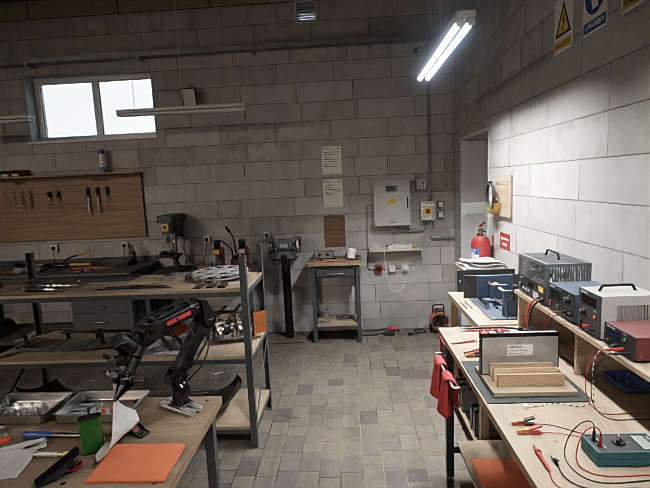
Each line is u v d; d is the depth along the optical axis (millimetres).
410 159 4783
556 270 2104
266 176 4882
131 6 4700
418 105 4701
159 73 4783
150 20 4711
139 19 4715
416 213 4859
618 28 1853
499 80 3294
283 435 3013
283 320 5102
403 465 2636
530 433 1395
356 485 2482
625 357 1455
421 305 5000
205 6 4665
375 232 4910
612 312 1588
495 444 2434
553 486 1162
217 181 4917
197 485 2543
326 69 4694
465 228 4568
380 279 4982
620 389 1657
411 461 2672
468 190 4513
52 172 4992
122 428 1532
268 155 4849
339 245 4942
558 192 2435
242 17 4662
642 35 1706
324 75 4704
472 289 2863
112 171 4957
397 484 2476
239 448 2884
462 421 3082
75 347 3040
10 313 5253
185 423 1672
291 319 4844
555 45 2398
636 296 1576
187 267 4849
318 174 4852
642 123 1726
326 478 2553
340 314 5013
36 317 3386
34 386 3967
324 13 4618
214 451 1855
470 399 2997
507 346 1759
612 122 1918
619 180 1887
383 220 4749
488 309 2699
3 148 4980
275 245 4750
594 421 1454
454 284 4948
